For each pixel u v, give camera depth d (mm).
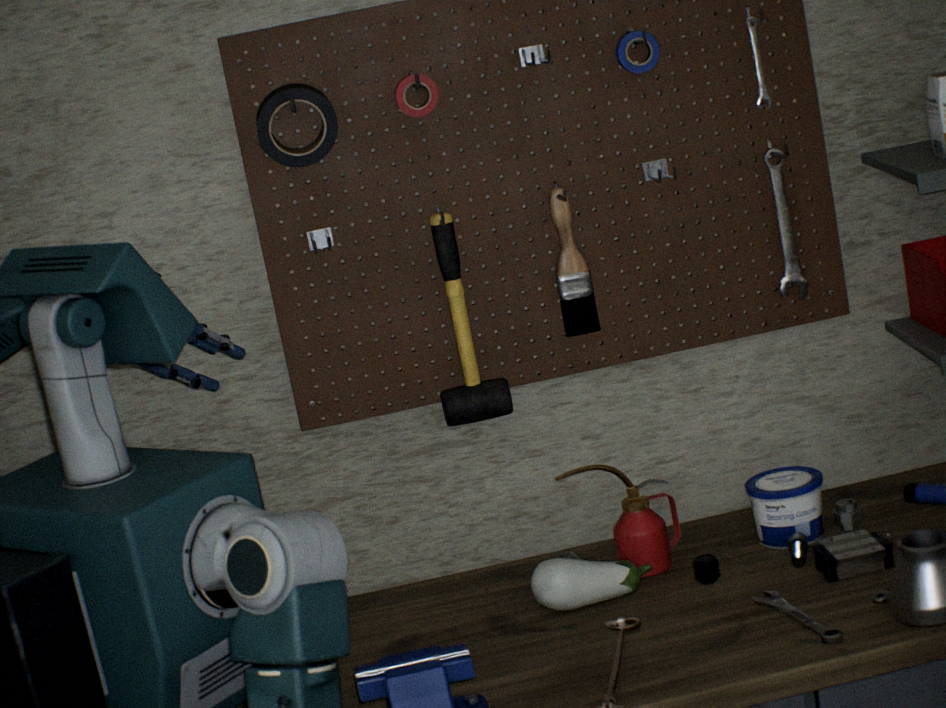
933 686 2486
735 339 2942
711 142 2845
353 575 2950
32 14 2708
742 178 2865
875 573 2641
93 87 2742
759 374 2959
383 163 2793
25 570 1861
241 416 2874
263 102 2732
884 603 2535
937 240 2924
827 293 2918
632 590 2733
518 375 2887
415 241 2824
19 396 2827
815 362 2966
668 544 2813
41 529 1937
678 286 2887
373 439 2907
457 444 2924
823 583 2644
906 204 2928
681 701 2384
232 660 1903
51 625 1875
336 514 2926
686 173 2851
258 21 2750
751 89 2835
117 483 1971
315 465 2905
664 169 2839
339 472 2912
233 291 2832
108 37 2729
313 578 1874
